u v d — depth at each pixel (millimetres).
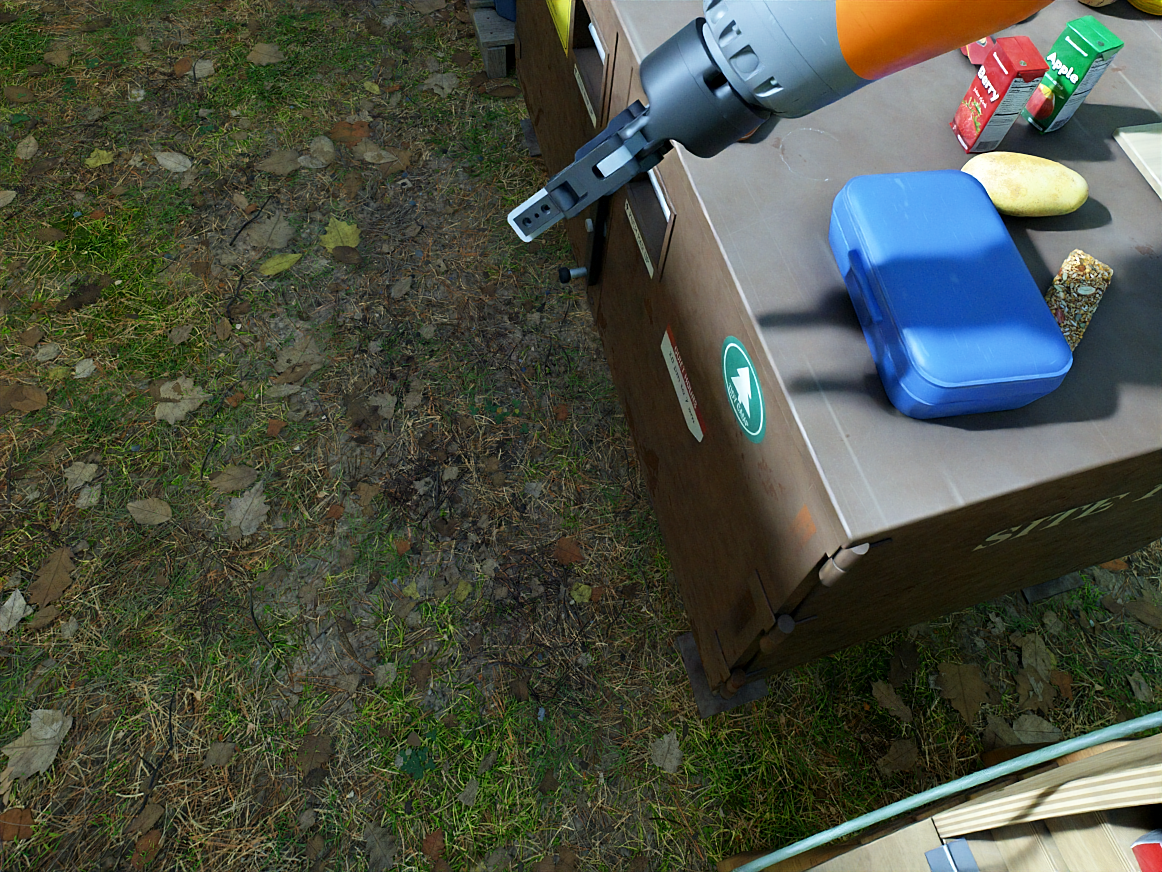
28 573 1377
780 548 873
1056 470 716
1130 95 1009
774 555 893
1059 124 950
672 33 997
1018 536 975
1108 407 756
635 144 514
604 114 1242
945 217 770
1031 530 973
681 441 1148
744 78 490
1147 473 909
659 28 1000
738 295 792
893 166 904
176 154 1882
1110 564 1550
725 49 488
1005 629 1465
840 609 997
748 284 794
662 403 1207
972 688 1405
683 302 1037
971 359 684
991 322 707
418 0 2267
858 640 1247
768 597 931
